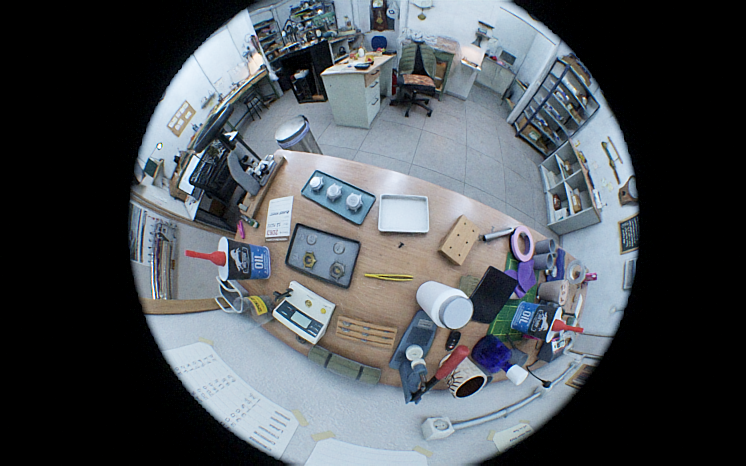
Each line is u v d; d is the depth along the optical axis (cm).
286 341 30.5
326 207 39.9
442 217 39.8
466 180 140.5
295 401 12.3
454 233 35.8
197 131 77.8
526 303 29.8
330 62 128.6
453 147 151.7
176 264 32.7
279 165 43.6
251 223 35.6
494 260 36.5
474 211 40.2
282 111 182.3
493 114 180.0
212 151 53.6
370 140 152.9
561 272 31.6
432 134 156.3
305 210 40.5
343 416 12.9
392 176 42.9
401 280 35.9
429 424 10.6
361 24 106.2
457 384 17.6
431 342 30.0
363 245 38.1
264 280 35.2
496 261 36.4
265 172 37.5
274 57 125.2
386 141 152.3
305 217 40.0
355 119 146.3
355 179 42.7
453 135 157.2
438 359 29.7
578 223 77.9
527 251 35.0
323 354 27.2
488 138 159.8
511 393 14.5
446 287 24.6
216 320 18.4
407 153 147.9
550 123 109.1
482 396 19.0
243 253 26.5
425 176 140.8
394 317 33.5
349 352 30.7
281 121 173.1
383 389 25.9
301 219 39.9
